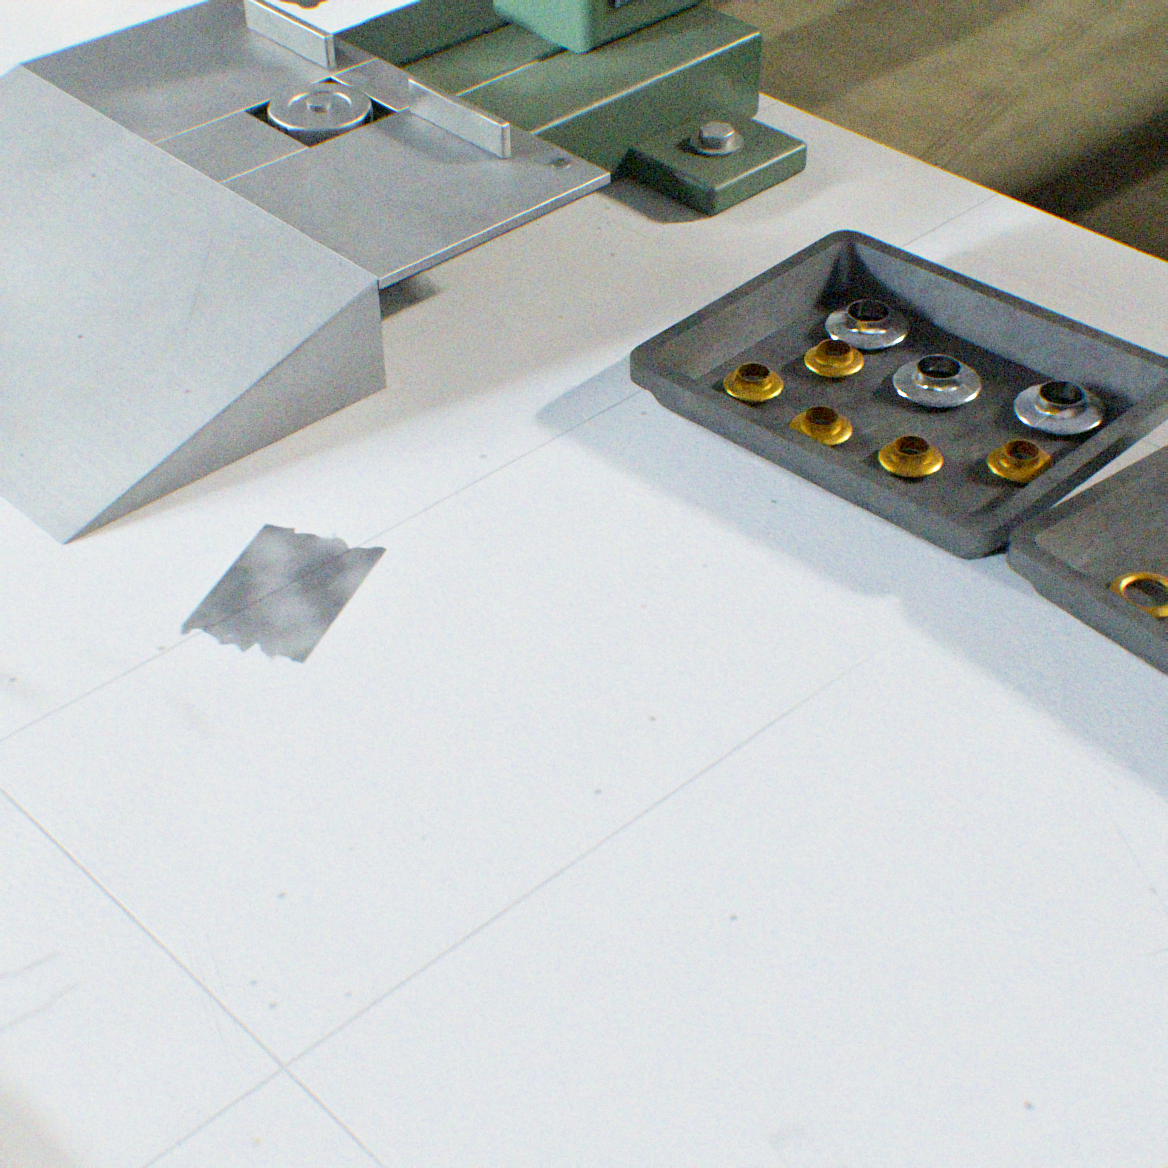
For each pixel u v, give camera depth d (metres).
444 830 0.483
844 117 2.675
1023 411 0.605
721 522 0.575
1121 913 0.460
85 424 0.601
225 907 0.466
